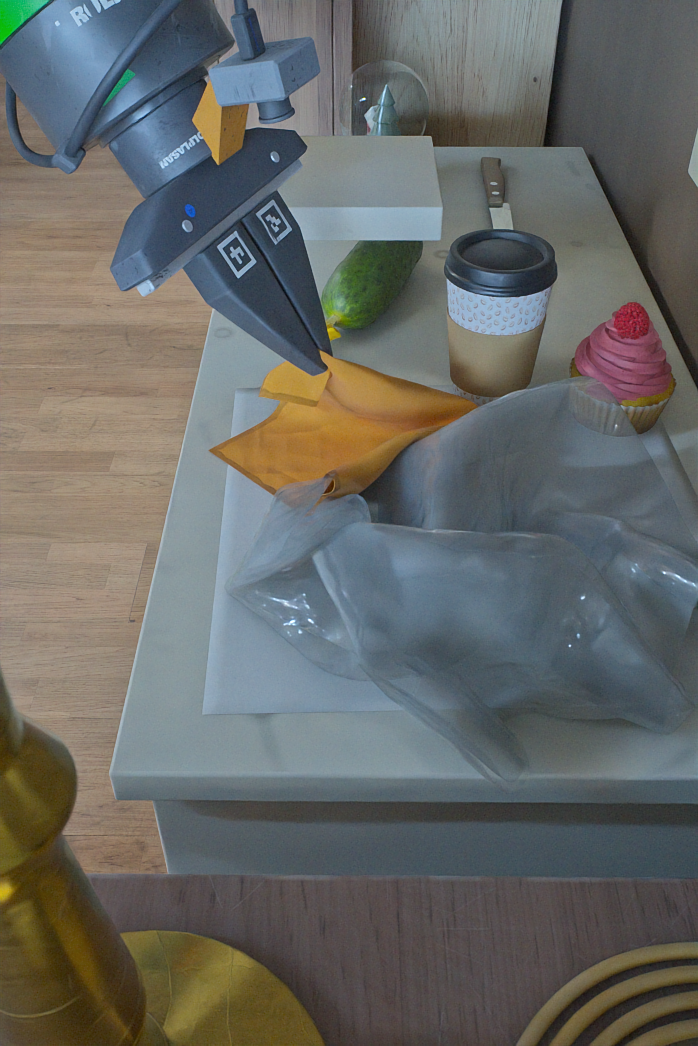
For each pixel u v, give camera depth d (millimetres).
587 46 1014
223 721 448
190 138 461
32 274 2518
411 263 737
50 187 2942
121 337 2280
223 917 325
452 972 311
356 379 531
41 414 2044
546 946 318
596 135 975
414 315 729
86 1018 194
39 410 2055
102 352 2230
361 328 704
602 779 426
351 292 682
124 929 322
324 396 585
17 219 2770
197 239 466
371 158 685
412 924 323
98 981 194
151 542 1744
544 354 688
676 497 568
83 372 2166
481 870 496
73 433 1993
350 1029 298
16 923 172
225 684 464
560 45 1146
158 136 459
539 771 427
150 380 2142
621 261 796
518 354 578
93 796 1351
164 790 433
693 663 473
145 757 433
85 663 1531
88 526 1777
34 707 1466
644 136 814
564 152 976
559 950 317
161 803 461
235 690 461
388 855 488
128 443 1967
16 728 153
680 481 580
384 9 1095
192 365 2188
